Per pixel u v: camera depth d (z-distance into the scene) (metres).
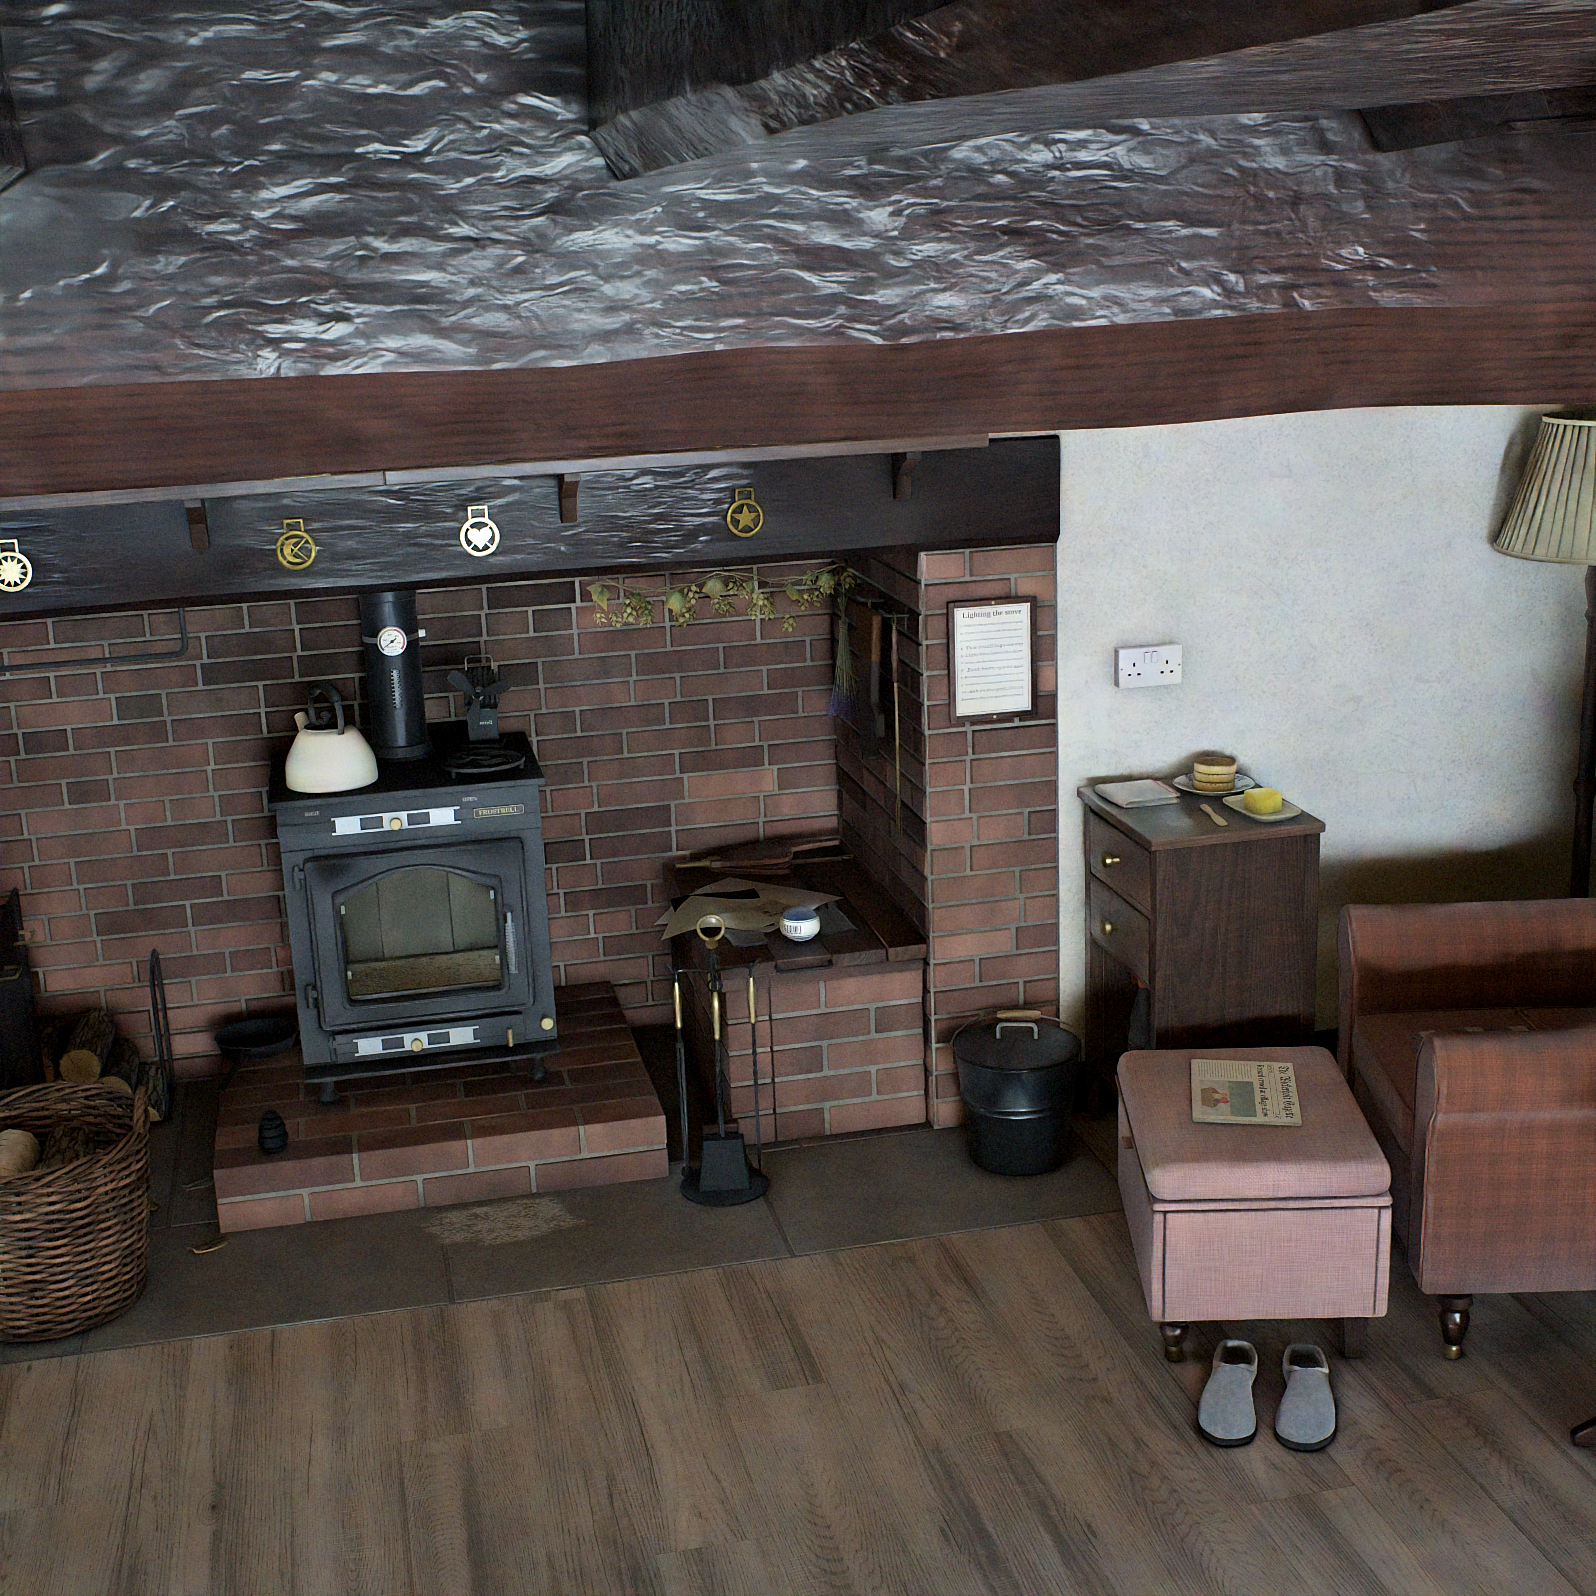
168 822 5.136
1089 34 0.330
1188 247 0.949
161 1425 3.756
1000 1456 3.573
